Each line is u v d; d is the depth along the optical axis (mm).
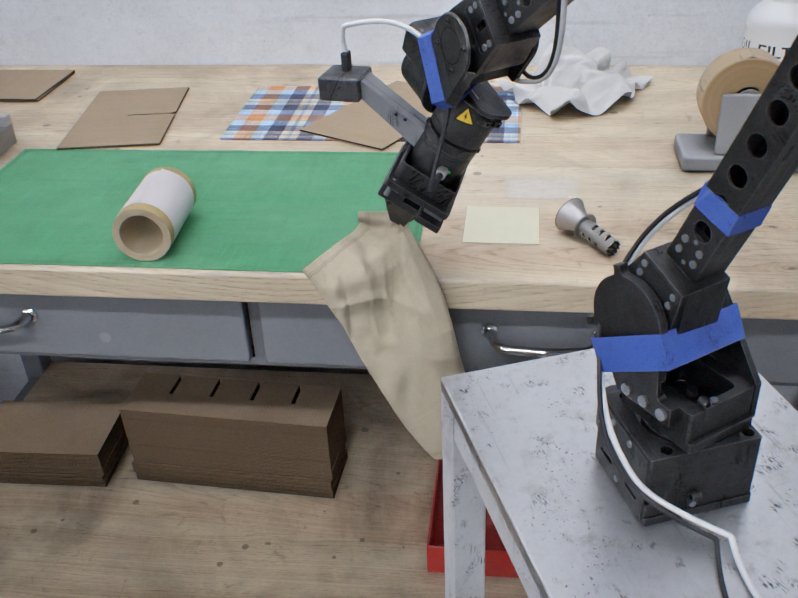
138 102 1494
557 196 1145
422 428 1030
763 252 1009
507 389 870
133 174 1247
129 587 1475
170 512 1616
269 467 1621
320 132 1347
